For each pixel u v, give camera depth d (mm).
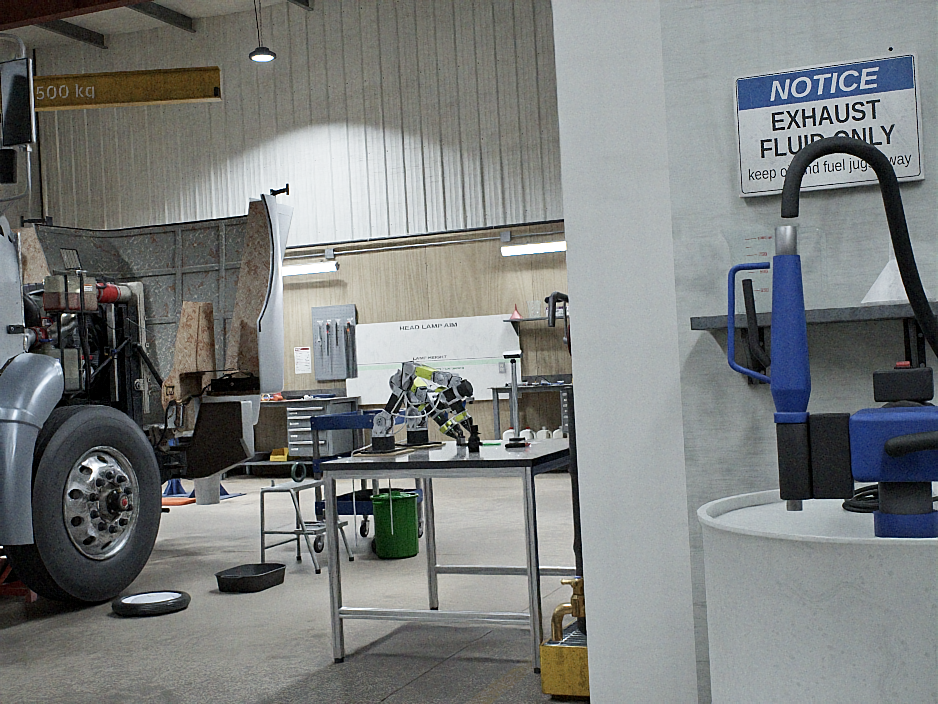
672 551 2132
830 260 2023
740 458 2084
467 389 4891
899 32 1977
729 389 2090
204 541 8507
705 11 2099
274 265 7866
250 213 8124
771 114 2034
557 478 11583
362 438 8310
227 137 14043
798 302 1412
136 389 7482
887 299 1867
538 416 12585
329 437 12780
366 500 7878
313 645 5122
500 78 12728
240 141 13981
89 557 6217
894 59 1957
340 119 13471
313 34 13593
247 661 4900
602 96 2172
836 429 1390
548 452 4716
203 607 6090
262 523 7055
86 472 6229
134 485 6600
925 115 1963
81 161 14871
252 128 13915
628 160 2155
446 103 12971
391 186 13236
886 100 1963
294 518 9553
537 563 4492
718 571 1559
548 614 5488
